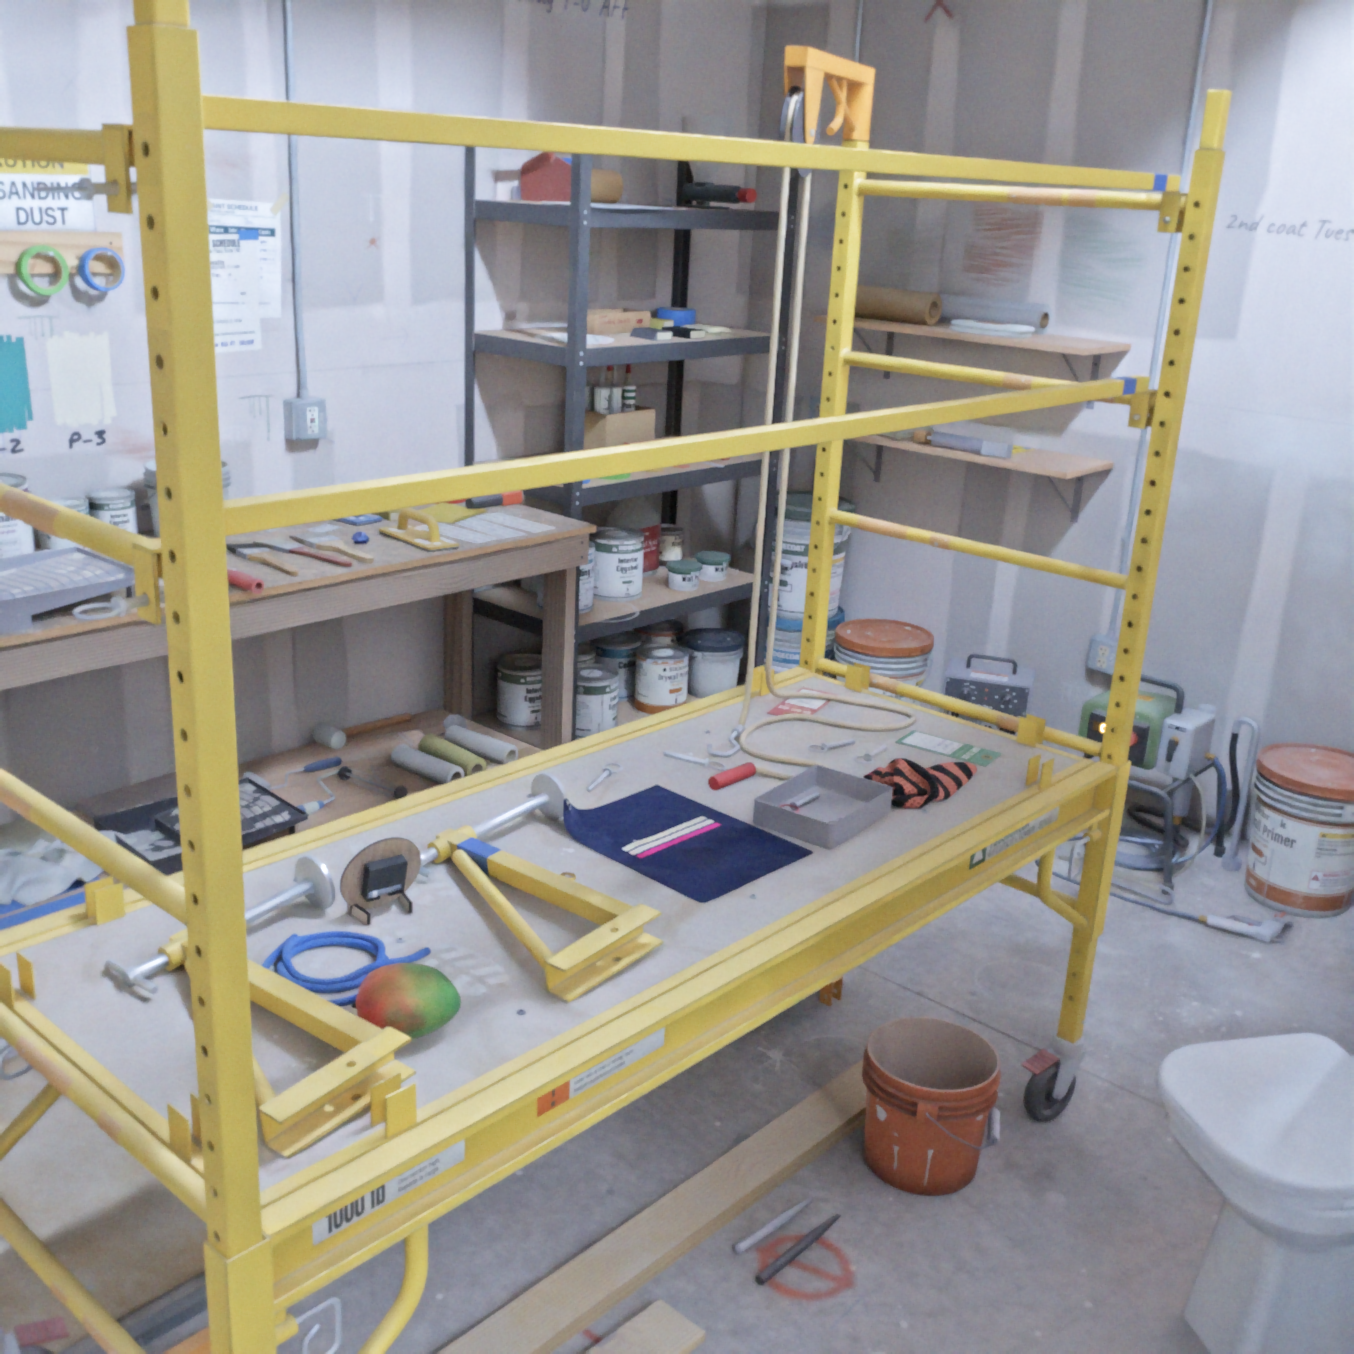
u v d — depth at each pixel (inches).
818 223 188.12
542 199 161.37
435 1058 66.41
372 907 79.28
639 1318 90.40
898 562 190.77
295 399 148.88
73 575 117.91
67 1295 67.44
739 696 115.26
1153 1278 98.12
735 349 171.15
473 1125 62.07
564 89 165.40
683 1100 114.51
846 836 90.44
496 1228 99.64
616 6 167.84
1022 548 178.08
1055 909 104.07
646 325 173.04
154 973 72.12
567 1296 91.88
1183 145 154.94
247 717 155.26
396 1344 89.41
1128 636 102.06
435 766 151.35
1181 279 94.31
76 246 128.38
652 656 181.00
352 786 150.55
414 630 169.30
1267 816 149.31
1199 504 161.98
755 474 179.98
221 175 137.50
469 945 76.21
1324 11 143.06
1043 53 163.18
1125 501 167.77
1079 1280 97.59
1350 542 151.95
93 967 72.37
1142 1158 110.37
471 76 155.58
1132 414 98.39
